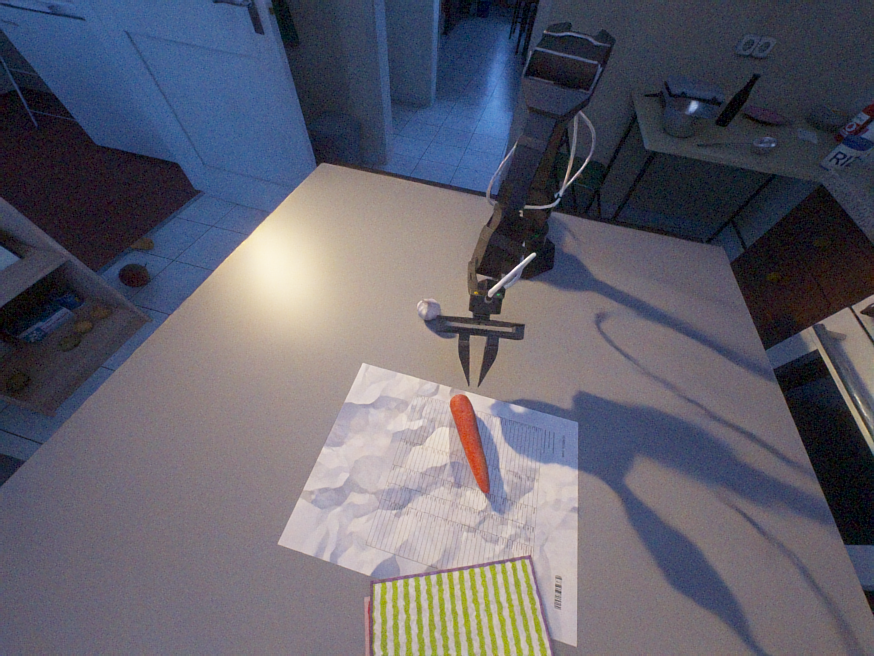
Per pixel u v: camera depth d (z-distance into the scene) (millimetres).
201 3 1188
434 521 457
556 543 452
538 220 708
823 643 409
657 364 642
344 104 2176
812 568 456
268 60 1278
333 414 538
